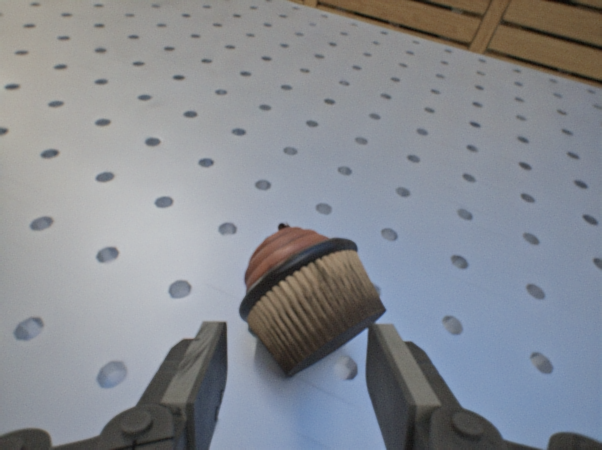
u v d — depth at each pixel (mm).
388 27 1498
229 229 239
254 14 519
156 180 253
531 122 394
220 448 148
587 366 196
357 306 141
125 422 61
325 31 509
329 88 387
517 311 215
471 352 193
